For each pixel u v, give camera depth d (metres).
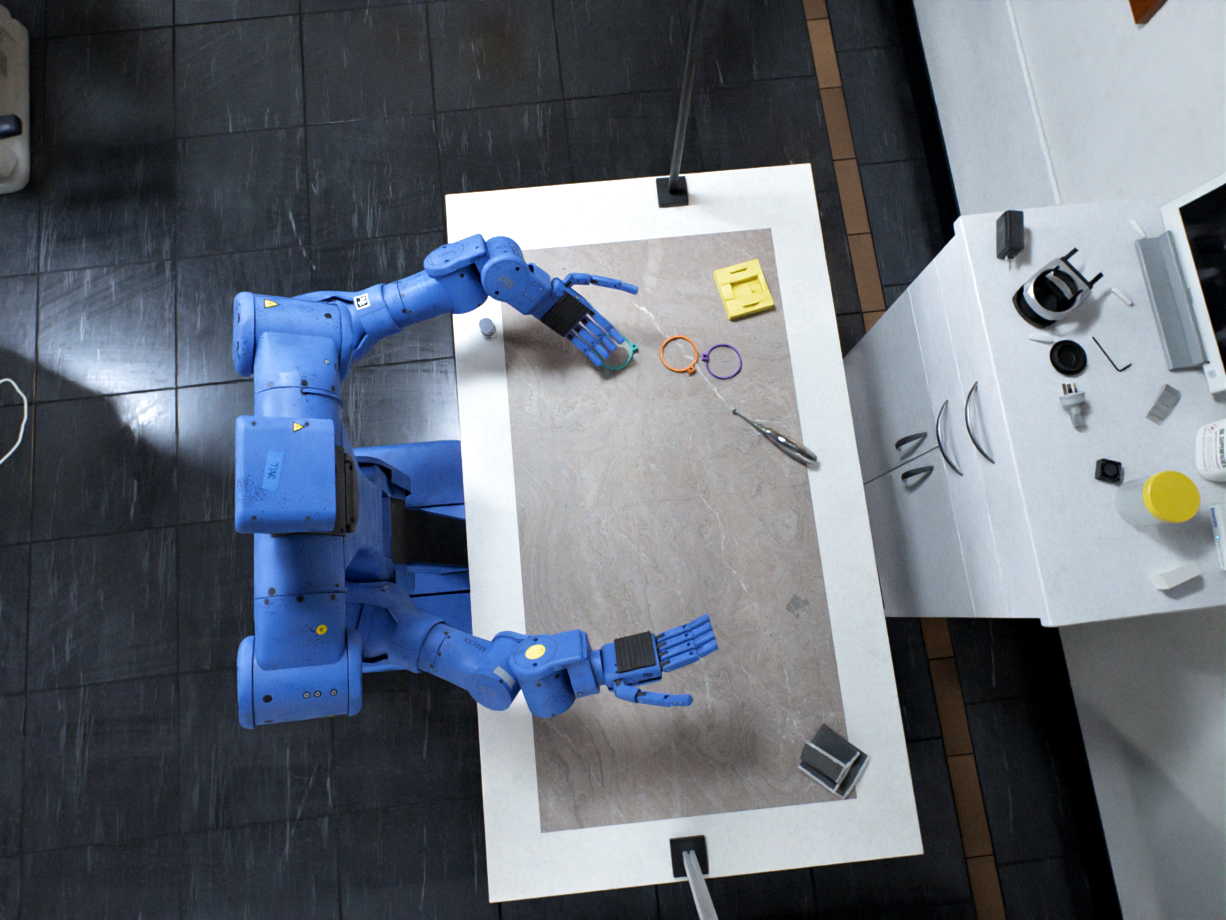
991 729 2.040
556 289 1.345
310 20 2.442
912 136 2.380
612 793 1.330
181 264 2.277
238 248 2.289
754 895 1.956
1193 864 1.599
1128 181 1.562
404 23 2.443
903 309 1.674
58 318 2.241
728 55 2.430
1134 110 1.524
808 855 1.314
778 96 2.403
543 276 1.321
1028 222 1.365
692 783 1.334
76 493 2.142
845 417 1.465
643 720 1.354
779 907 1.951
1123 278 1.346
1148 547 1.254
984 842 1.985
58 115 2.370
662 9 2.461
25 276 2.266
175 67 2.405
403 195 2.327
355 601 1.172
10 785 1.992
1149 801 1.713
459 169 2.345
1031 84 1.834
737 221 1.543
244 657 0.892
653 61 2.424
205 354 2.224
